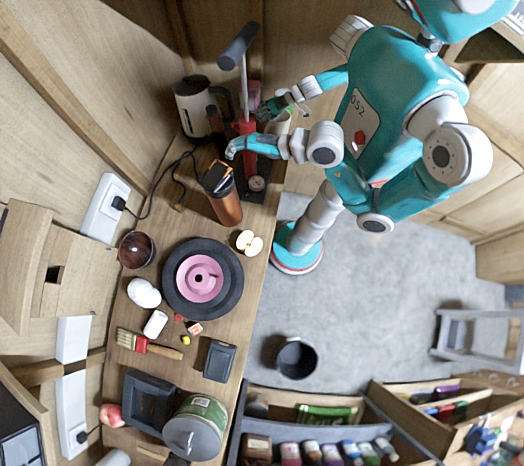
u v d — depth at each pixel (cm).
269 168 67.5
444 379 122.2
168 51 52.8
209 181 40.6
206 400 46.8
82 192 41.7
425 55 15.6
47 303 21.2
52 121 26.3
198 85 51.8
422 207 28.6
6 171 19.4
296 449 68.3
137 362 52.0
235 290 54.1
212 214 64.4
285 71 66.2
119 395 48.4
